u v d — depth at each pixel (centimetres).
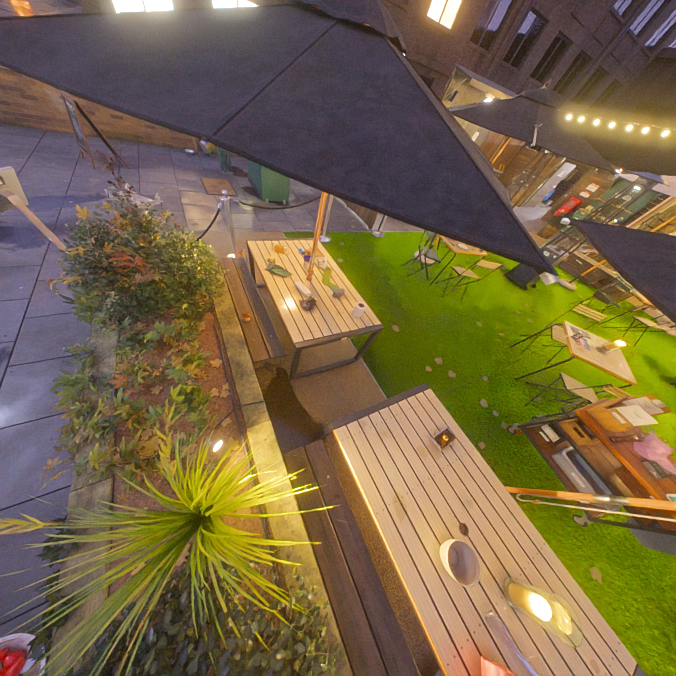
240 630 68.0
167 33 69.5
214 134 57.0
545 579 105.6
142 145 488.2
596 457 184.5
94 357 130.1
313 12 79.3
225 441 120.1
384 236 470.6
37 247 249.7
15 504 129.8
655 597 172.6
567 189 1097.7
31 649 73.7
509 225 55.9
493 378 283.4
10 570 115.4
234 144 57.1
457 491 121.4
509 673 78.2
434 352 288.7
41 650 70.9
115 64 64.1
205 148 57.0
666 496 147.7
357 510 164.5
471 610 93.3
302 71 68.3
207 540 70.4
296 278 205.5
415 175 59.8
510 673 78.0
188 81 64.1
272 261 209.8
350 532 122.5
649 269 68.8
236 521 101.3
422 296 364.2
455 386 261.1
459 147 63.4
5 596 110.4
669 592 177.0
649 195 687.4
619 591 170.3
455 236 54.2
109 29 67.5
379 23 76.6
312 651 67.2
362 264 385.3
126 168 408.2
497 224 55.9
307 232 412.4
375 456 123.2
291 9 78.8
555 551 177.2
